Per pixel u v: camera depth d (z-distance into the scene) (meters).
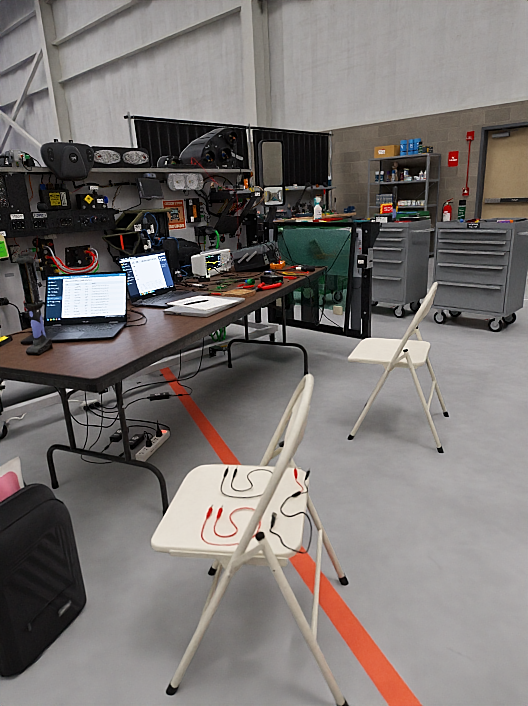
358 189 10.177
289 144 9.284
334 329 3.871
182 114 13.407
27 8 17.574
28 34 17.986
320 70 10.202
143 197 3.279
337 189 10.521
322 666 1.202
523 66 7.783
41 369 1.613
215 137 3.843
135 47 13.739
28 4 17.380
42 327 1.792
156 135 7.210
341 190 10.460
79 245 3.205
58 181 3.036
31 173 2.896
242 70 11.654
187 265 3.493
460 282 4.467
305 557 1.780
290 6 10.305
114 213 3.259
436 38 8.560
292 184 9.509
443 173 8.916
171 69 13.302
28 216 2.835
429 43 8.663
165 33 13.096
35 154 19.909
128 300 2.683
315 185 9.967
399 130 9.272
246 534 1.114
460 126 8.517
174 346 1.930
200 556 1.183
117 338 1.941
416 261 4.909
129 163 3.257
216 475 1.504
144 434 2.602
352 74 9.756
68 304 2.158
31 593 1.384
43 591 1.423
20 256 1.696
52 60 16.765
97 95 15.896
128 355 1.718
